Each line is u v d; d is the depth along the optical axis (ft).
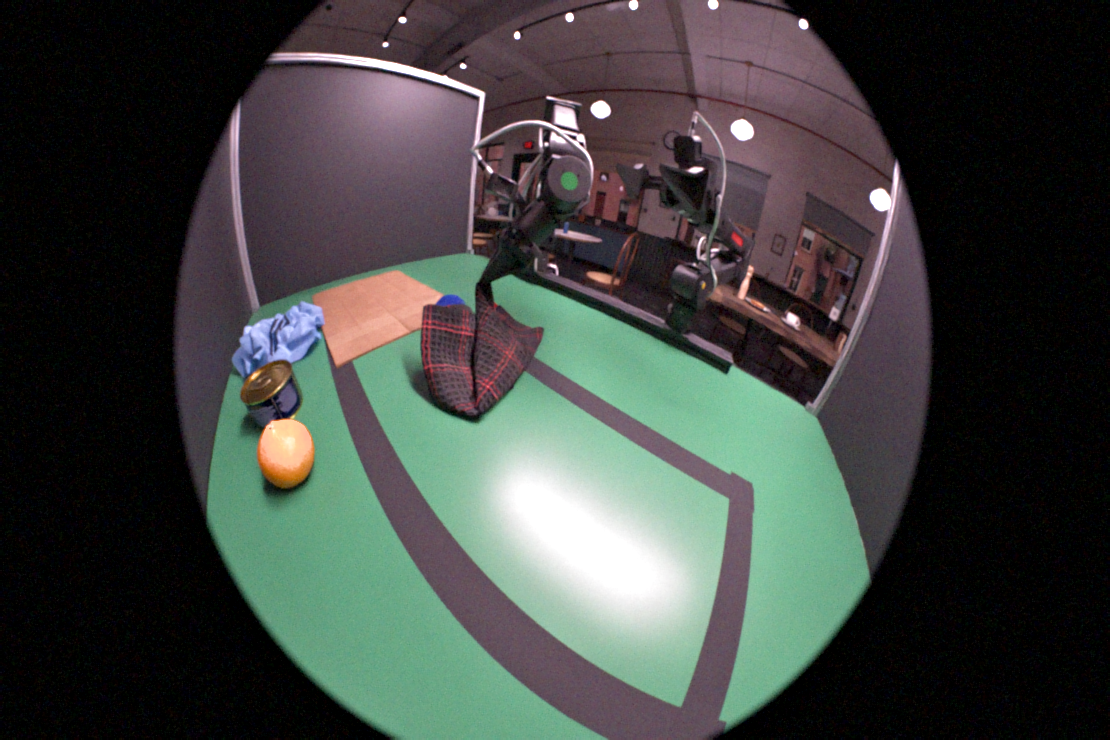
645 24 5.008
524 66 9.066
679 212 1.161
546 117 1.438
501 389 0.953
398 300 1.596
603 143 13.424
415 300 1.636
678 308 1.615
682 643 0.317
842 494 0.582
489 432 0.844
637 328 1.862
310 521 0.377
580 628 0.372
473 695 0.212
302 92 0.749
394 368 1.013
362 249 1.971
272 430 0.371
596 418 0.992
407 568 0.408
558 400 1.052
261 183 0.823
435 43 5.554
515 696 0.227
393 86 1.405
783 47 2.611
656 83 9.137
